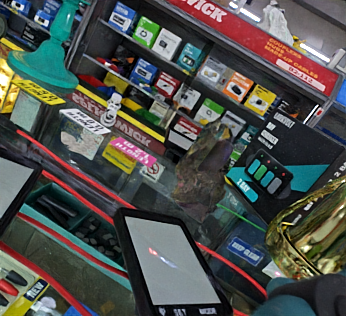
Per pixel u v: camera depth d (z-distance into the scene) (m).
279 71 1.340
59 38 0.396
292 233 0.237
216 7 1.417
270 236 0.250
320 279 0.058
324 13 7.256
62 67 0.417
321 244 0.214
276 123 0.384
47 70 0.395
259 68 1.369
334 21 7.369
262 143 0.394
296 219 0.348
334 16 7.210
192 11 1.380
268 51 1.368
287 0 7.642
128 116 0.449
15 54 0.392
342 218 0.209
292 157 0.350
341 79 1.380
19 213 0.158
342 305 0.056
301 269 0.209
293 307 0.055
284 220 0.339
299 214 0.344
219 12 1.408
